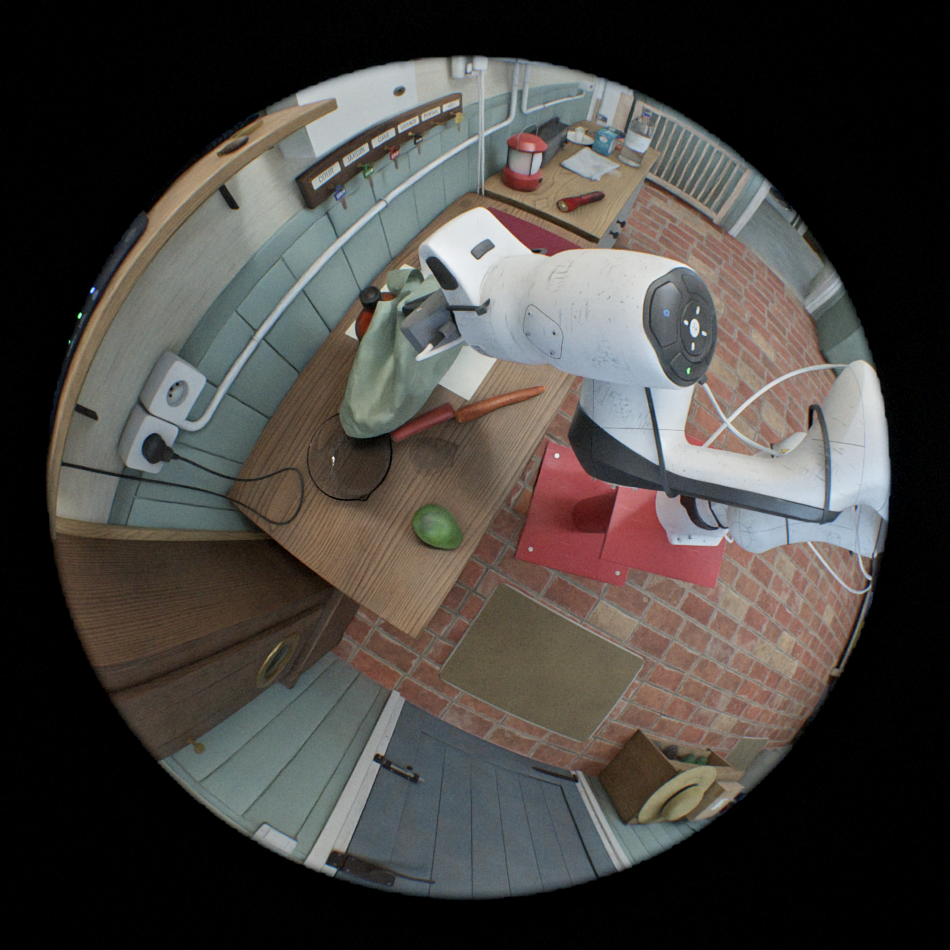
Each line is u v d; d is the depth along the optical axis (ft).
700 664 4.392
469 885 1.179
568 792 3.442
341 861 1.036
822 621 4.363
